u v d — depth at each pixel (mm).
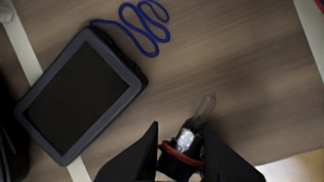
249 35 328
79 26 364
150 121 365
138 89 343
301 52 321
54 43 373
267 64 329
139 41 352
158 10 343
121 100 349
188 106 353
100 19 357
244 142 347
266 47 327
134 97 347
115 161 206
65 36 369
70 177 399
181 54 345
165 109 359
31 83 388
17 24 379
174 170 246
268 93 334
